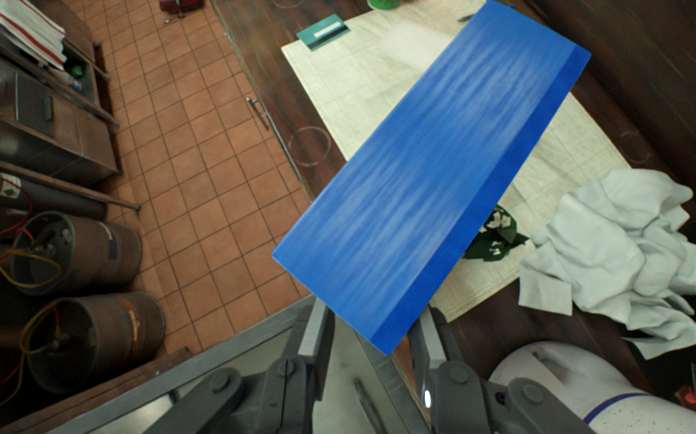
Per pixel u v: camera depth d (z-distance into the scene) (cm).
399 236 9.2
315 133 37.7
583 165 36.3
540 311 31.4
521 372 26.5
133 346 106.1
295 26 43.0
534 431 5.3
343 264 9.1
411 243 9.1
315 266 9.1
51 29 115.7
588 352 27.2
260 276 133.6
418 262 8.9
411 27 42.6
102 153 133.3
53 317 97.7
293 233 9.4
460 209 9.3
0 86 85.5
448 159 9.8
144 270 134.2
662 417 15.7
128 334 103.2
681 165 34.6
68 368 90.2
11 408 77.2
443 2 44.4
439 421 5.6
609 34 35.4
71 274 100.9
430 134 10.1
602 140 37.4
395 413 48.4
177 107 160.0
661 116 34.4
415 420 46.1
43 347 81.1
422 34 42.2
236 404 6.4
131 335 105.2
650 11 29.6
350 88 39.5
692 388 28.5
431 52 41.2
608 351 30.0
